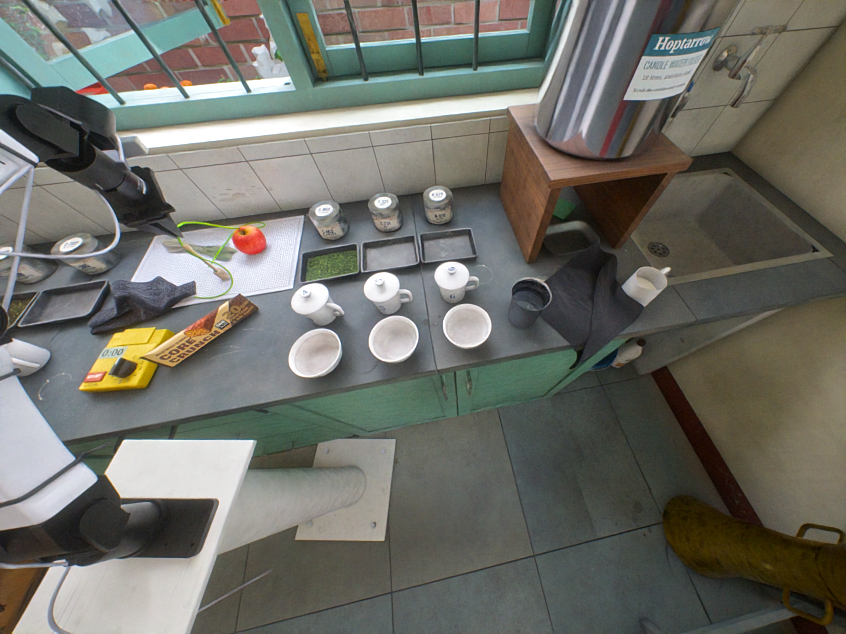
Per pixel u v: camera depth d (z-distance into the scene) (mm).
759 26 608
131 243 716
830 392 758
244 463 460
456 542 1076
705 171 840
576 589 1003
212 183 672
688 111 748
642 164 477
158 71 1411
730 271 639
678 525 1037
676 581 1010
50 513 301
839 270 639
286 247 696
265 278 646
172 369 536
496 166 780
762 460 958
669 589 999
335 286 635
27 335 580
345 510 1123
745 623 856
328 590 1011
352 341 562
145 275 655
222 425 677
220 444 475
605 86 388
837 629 830
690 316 581
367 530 1088
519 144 586
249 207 744
